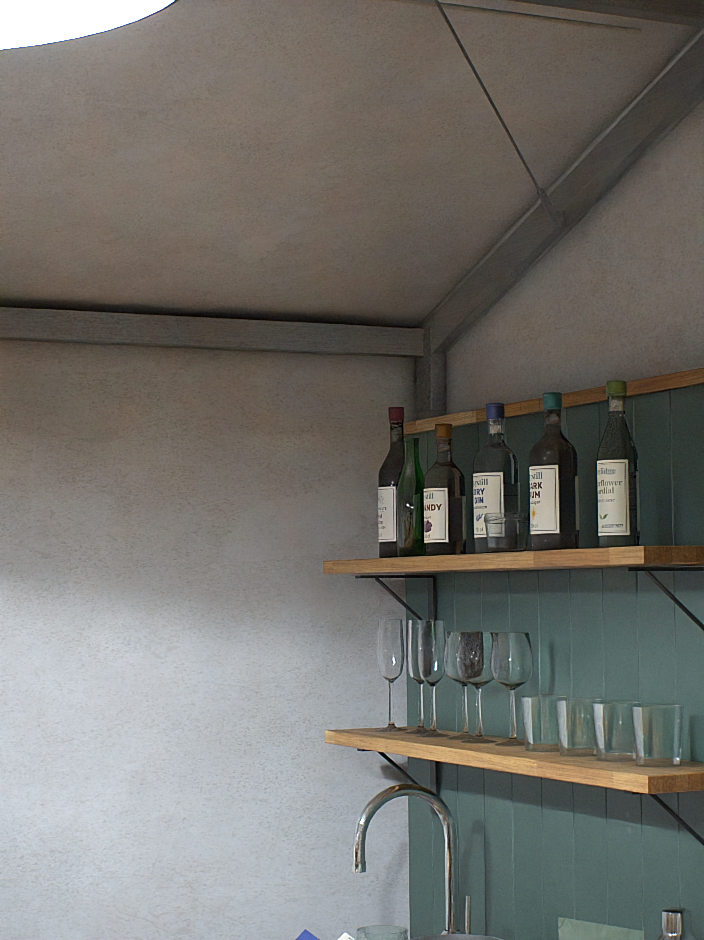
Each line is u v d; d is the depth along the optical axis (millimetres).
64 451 3883
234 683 4003
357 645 4127
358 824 3554
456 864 3628
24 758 3810
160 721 3932
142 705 3918
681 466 3157
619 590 3318
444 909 3873
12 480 3833
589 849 3390
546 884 3519
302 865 4040
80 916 3841
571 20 3079
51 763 3834
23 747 3811
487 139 3527
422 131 3464
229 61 3160
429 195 3690
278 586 4055
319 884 4054
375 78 3281
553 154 3615
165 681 3942
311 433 4109
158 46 3093
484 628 3744
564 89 3407
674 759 3144
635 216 3525
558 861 3483
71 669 3864
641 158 3503
